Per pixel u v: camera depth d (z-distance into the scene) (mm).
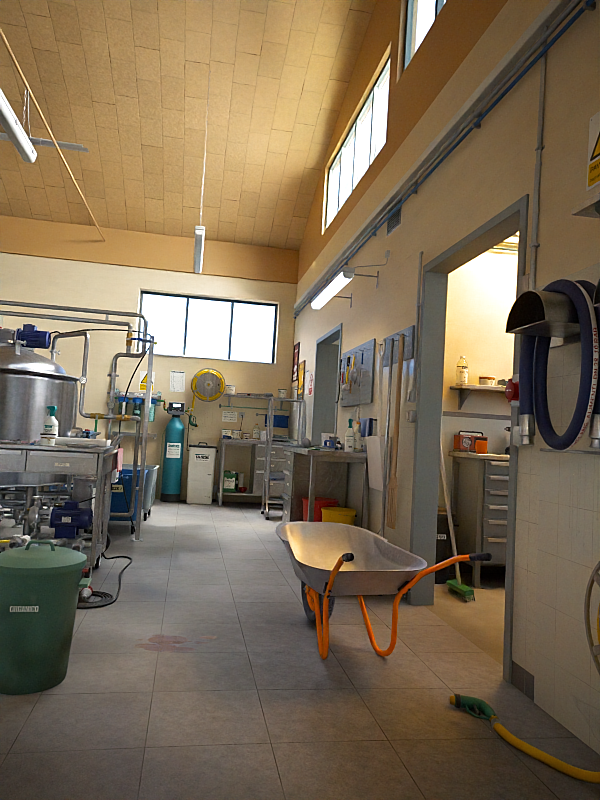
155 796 1664
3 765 1778
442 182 3705
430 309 3832
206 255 8630
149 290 8594
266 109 6771
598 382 2029
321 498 5168
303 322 8134
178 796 1669
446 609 3674
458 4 3675
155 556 4671
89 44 6055
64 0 5630
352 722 2149
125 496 5325
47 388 4893
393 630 2752
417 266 4022
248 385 8683
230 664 2606
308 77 6376
